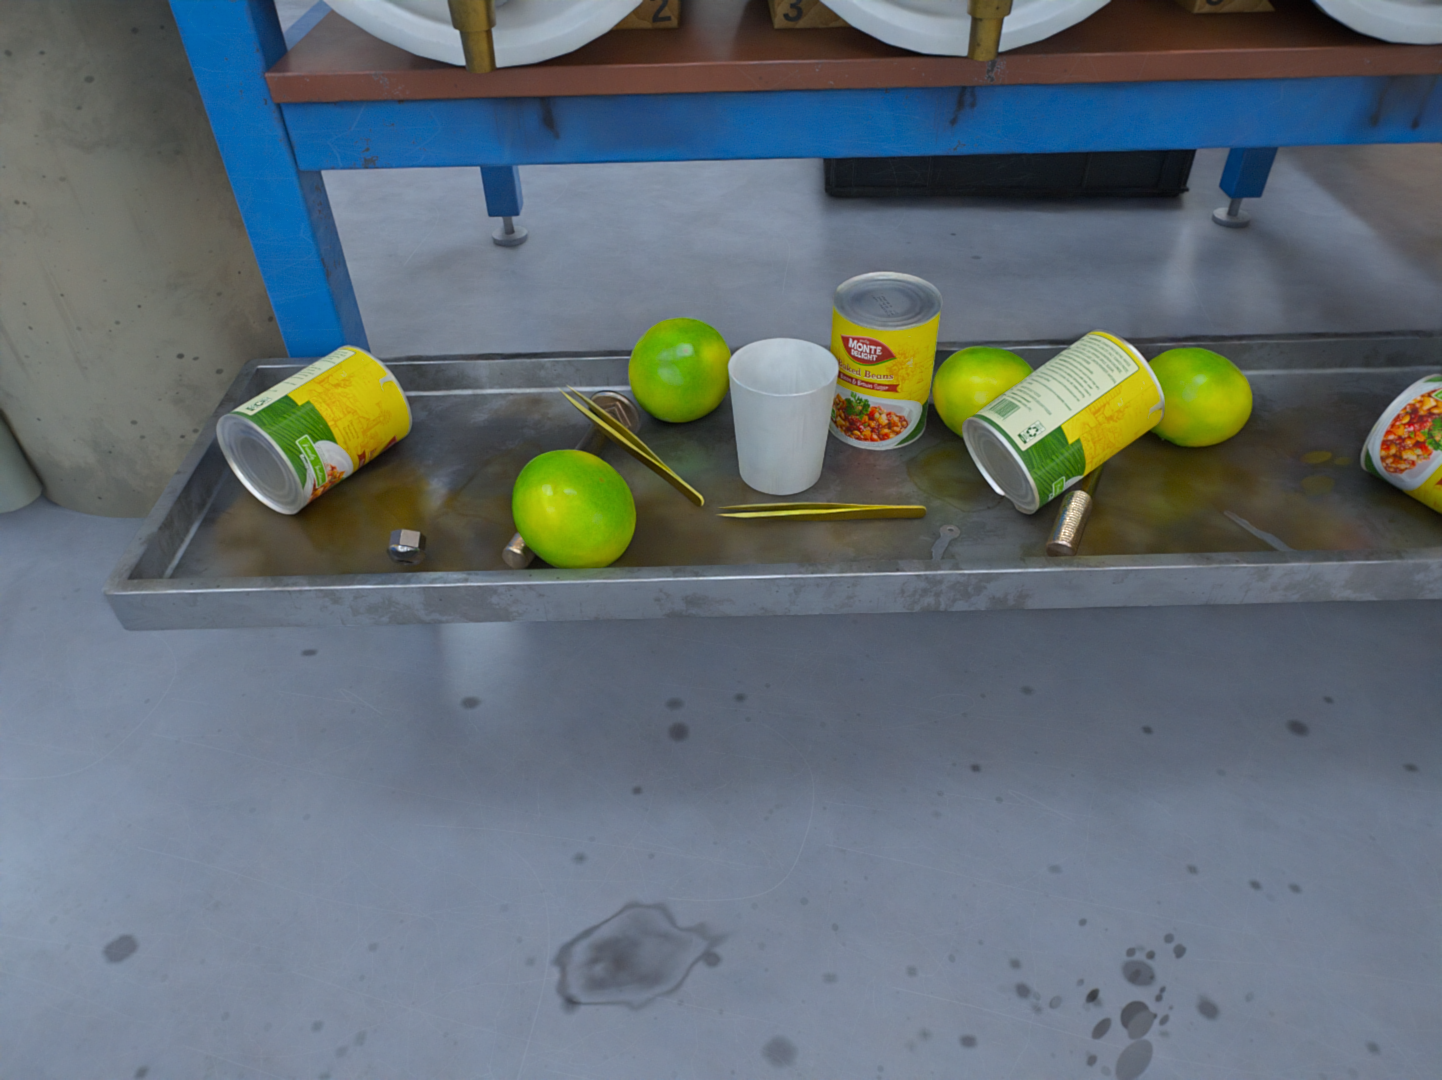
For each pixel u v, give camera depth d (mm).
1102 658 918
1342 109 700
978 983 696
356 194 1757
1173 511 677
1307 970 699
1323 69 669
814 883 755
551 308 1434
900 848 776
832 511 671
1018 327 1369
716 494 701
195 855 783
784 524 675
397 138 702
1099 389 629
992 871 760
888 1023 677
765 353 694
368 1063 664
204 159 935
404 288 1489
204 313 994
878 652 929
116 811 814
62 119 844
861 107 694
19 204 871
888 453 733
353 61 677
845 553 652
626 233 1617
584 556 608
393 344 1366
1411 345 791
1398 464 658
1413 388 655
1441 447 633
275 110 687
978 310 1407
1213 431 694
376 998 696
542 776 832
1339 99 695
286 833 796
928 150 714
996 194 1696
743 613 616
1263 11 726
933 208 1668
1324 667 905
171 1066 665
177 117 901
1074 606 617
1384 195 1673
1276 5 739
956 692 891
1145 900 740
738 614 616
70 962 720
